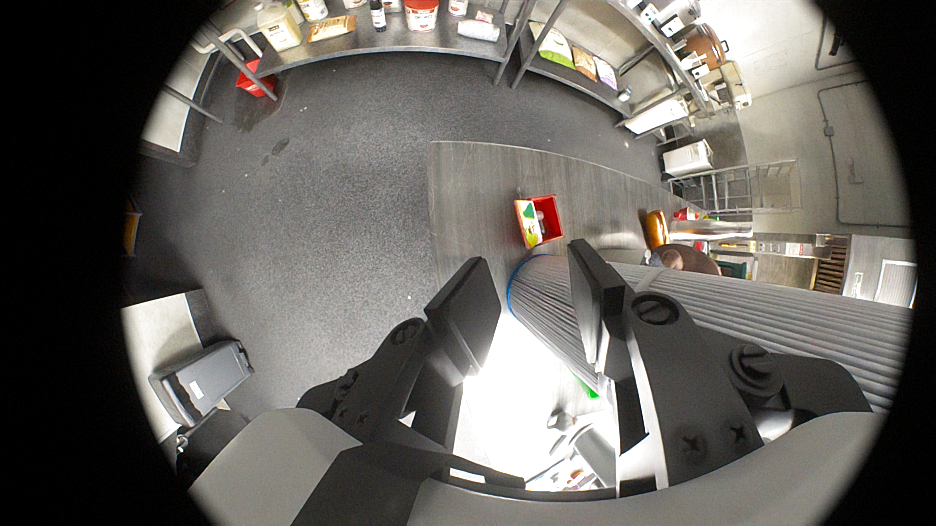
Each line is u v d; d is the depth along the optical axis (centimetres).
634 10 30.1
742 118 89.6
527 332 28.0
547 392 32.3
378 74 60.5
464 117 90.7
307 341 66.2
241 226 37.4
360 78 56.1
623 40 75.2
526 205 19.8
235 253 36.4
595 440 34.9
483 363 5.5
